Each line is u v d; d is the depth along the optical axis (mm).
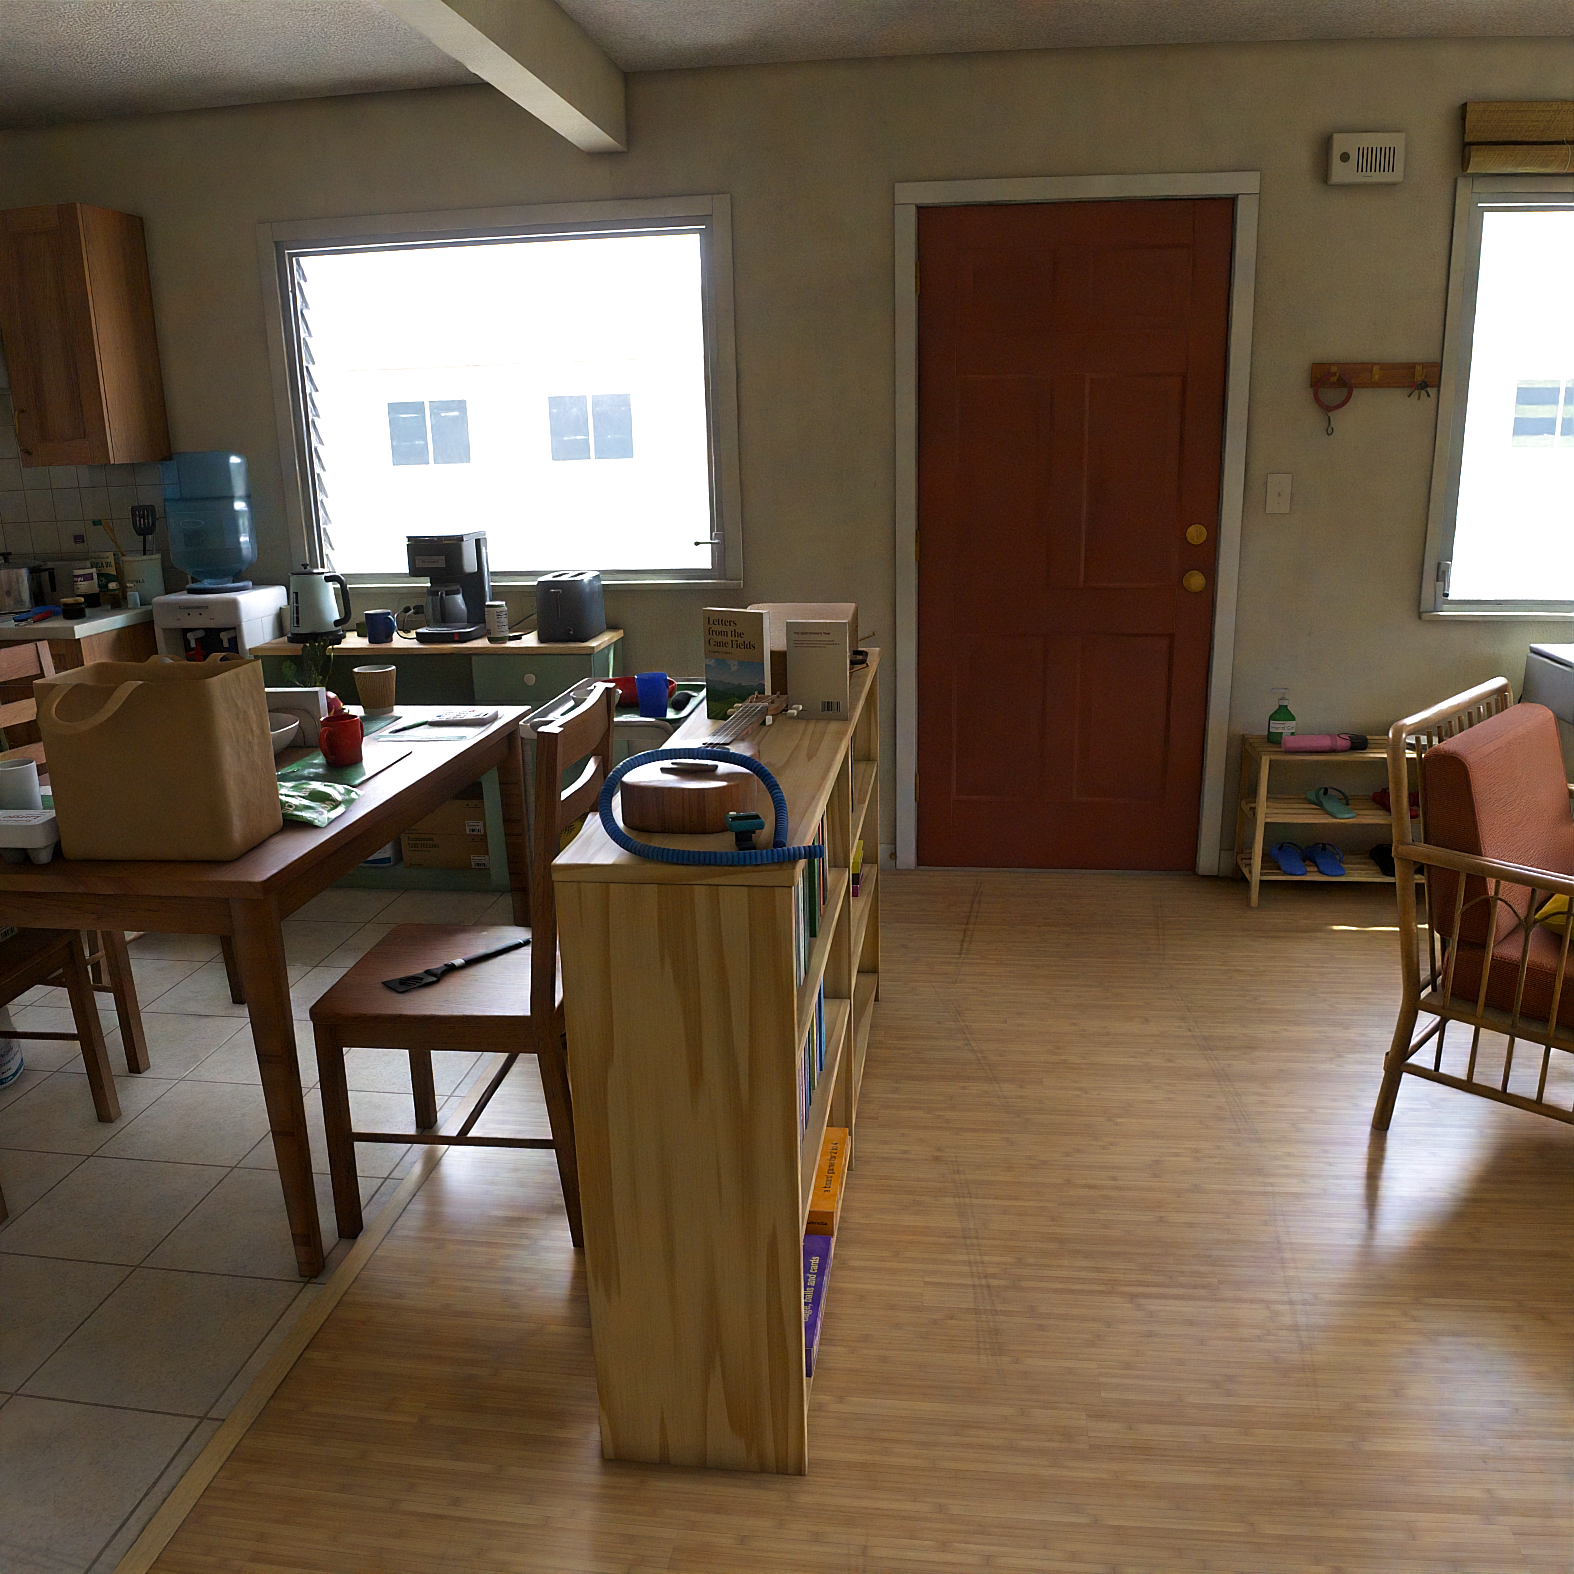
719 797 1622
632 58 3508
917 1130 2627
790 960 1532
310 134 3798
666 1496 1714
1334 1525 1627
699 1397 1729
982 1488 1715
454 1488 1730
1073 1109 2691
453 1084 2855
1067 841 4106
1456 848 2397
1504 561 3712
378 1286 2163
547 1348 2008
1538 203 3431
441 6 2381
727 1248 1656
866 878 3027
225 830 2026
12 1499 1700
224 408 4067
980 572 3911
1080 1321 2042
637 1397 1743
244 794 2073
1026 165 3575
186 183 3884
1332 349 3603
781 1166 1611
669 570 4040
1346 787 3941
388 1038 2193
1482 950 2410
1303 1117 2629
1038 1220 2313
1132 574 3855
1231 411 3672
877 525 3908
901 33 3338
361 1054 3003
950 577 3924
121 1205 2401
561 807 2110
